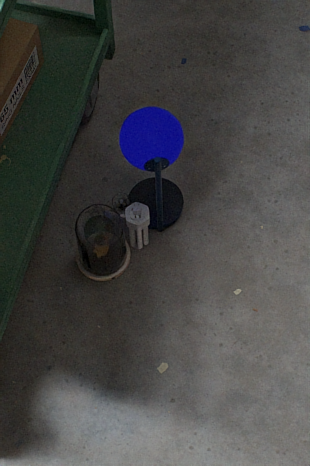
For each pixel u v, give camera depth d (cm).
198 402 224.8
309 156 248.3
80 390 226.2
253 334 230.8
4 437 222.2
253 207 243.1
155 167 217.7
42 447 221.3
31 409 224.7
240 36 262.1
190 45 261.2
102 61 235.0
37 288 235.8
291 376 226.8
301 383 226.2
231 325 231.7
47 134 225.9
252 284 235.5
